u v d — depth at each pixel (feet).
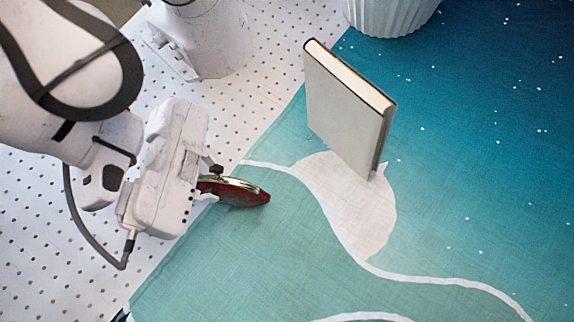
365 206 2.244
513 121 2.380
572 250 2.088
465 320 1.993
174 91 2.651
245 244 2.211
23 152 2.549
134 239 1.730
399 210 2.222
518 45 2.576
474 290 2.041
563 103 2.401
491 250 2.109
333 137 2.237
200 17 2.266
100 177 1.619
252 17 2.847
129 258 2.238
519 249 2.104
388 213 2.219
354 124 1.906
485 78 2.505
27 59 1.228
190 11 2.222
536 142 2.319
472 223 2.168
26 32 1.204
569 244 2.100
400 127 2.420
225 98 2.602
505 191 2.223
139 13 2.942
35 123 1.520
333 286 2.092
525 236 2.126
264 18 2.836
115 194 1.639
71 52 1.237
